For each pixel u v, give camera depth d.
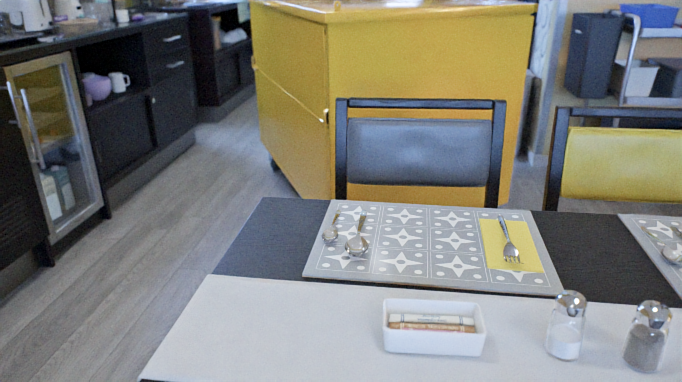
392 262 0.789
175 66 3.220
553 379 0.570
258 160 3.358
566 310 0.570
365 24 1.711
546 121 3.110
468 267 0.775
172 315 1.872
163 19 3.015
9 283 2.006
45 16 2.349
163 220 2.574
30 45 2.048
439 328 0.621
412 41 1.796
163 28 3.042
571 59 2.708
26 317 1.868
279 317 0.674
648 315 0.553
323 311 0.685
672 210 2.636
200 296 0.716
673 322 0.658
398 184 1.369
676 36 2.328
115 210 2.684
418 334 0.592
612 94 2.614
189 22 3.805
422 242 0.846
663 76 2.597
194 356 0.607
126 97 2.708
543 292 0.715
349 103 1.325
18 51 1.913
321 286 0.738
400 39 1.777
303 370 0.585
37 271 2.150
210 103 4.048
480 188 2.173
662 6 2.536
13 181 1.912
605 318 0.667
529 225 0.898
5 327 1.817
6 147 1.871
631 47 2.377
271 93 2.607
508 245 0.812
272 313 0.682
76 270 2.155
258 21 2.634
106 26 2.683
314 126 1.978
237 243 0.857
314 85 1.896
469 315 0.648
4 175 1.868
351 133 1.340
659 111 1.206
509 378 0.571
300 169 2.287
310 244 0.852
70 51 2.240
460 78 1.926
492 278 0.747
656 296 0.712
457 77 1.919
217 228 2.491
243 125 4.097
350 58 1.739
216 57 3.939
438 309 0.648
